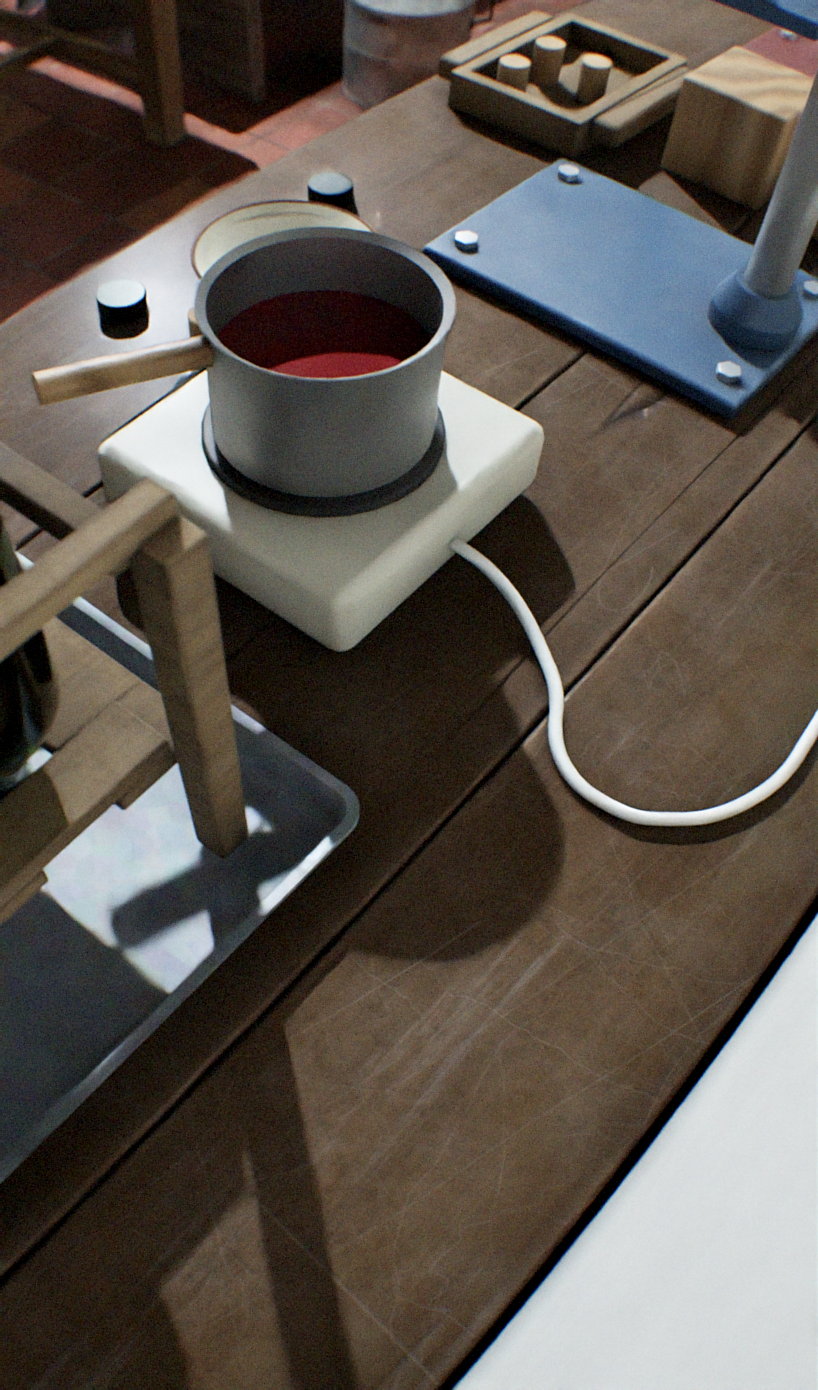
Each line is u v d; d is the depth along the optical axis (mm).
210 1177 463
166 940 515
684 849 551
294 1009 503
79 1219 450
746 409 711
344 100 2378
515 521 652
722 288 716
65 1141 467
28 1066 481
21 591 312
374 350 560
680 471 679
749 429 701
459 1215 459
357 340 564
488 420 613
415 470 584
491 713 586
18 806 430
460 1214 459
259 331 564
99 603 610
